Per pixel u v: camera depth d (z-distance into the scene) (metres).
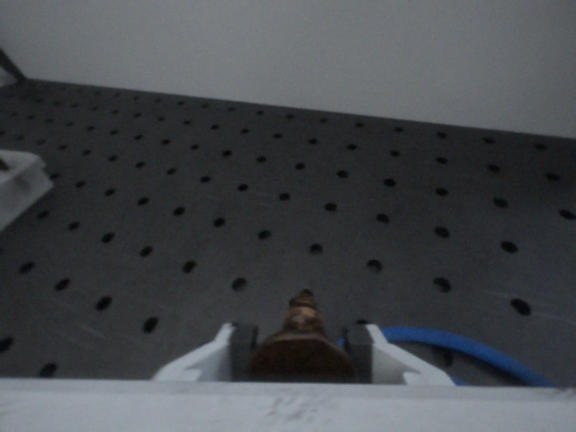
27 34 0.454
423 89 0.293
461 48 0.252
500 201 0.234
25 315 0.198
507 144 0.279
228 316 0.184
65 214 0.267
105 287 0.208
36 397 0.058
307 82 0.336
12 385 0.062
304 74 0.329
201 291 0.198
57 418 0.052
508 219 0.217
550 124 0.274
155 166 0.308
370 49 0.281
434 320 0.171
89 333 0.185
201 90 0.410
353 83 0.316
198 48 0.355
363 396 0.057
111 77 0.461
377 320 0.174
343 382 0.080
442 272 0.192
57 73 0.508
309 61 0.315
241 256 0.216
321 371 0.080
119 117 0.399
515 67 0.249
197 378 0.074
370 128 0.322
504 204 0.232
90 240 0.242
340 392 0.058
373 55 0.285
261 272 0.204
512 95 0.267
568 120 0.266
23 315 0.198
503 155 0.269
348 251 0.210
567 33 0.219
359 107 0.337
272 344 0.080
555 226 0.209
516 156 0.266
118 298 0.200
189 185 0.281
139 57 0.404
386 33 0.265
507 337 0.161
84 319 0.192
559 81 0.245
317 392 0.058
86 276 0.216
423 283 0.187
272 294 0.192
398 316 0.174
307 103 0.360
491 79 0.263
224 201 0.260
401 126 0.319
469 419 0.051
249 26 0.308
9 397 0.058
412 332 0.159
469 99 0.284
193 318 0.185
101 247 0.235
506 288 0.180
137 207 0.265
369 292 0.187
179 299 0.196
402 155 0.283
